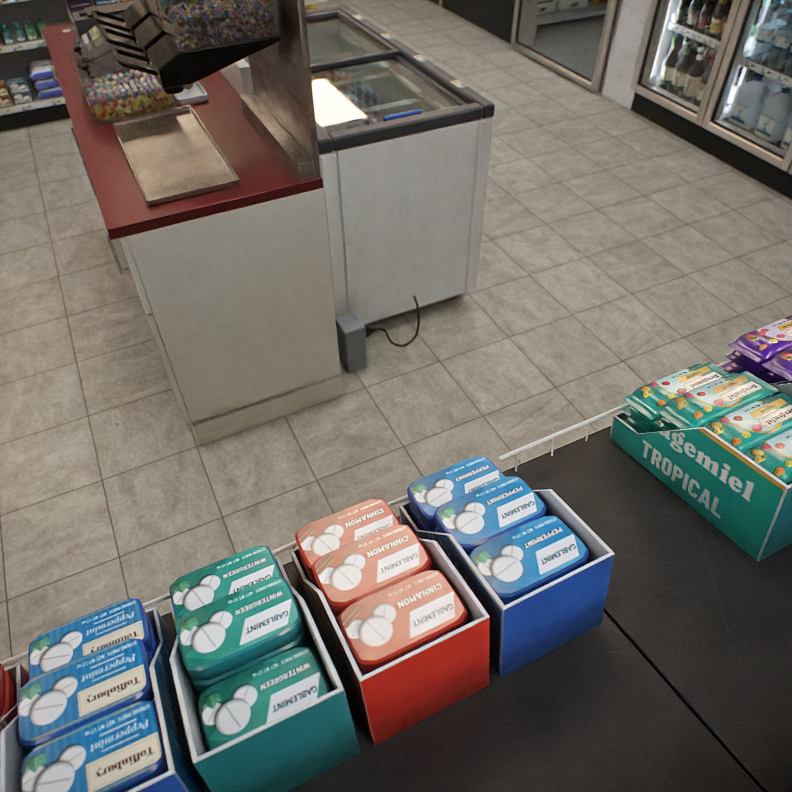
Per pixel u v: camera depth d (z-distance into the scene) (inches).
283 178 69.23
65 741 17.39
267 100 76.23
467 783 18.84
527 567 20.78
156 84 80.09
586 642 22.11
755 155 136.30
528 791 18.53
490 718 20.32
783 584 23.24
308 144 67.54
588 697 20.58
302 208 70.58
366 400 93.05
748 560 24.20
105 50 86.96
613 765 18.89
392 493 81.80
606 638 22.17
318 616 22.78
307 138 67.18
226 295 73.49
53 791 16.36
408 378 96.14
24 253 119.60
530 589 20.26
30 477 83.65
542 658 21.78
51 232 124.55
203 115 80.77
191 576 22.56
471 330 103.68
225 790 17.50
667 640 21.91
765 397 26.59
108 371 97.43
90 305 108.61
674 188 135.49
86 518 79.29
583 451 29.67
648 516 26.31
